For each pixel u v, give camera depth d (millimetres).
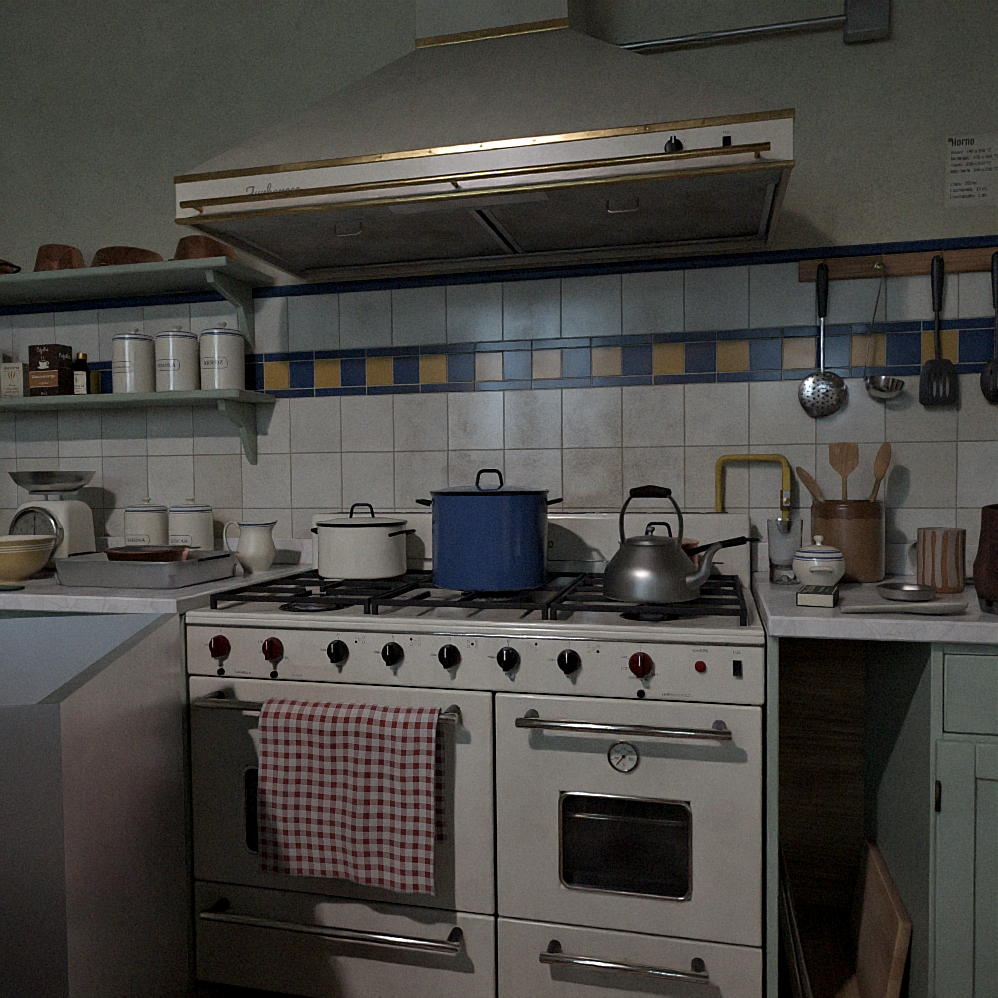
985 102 1877
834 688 1973
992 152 1876
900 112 1920
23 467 2528
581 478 2121
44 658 1447
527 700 1520
